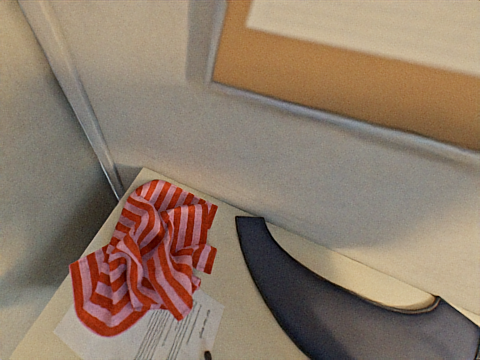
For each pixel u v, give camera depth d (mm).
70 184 554
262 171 344
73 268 390
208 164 399
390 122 198
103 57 317
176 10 220
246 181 384
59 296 365
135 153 504
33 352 323
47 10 289
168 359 321
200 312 355
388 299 377
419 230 292
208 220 451
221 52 218
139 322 346
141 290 348
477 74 152
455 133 183
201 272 391
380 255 369
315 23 169
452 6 135
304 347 332
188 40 237
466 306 368
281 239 432
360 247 378
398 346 335
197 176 451
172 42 248
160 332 339
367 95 190
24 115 372
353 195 297
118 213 457
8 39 312
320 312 358
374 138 227
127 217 441
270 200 395
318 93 206
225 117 294
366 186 276
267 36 190
